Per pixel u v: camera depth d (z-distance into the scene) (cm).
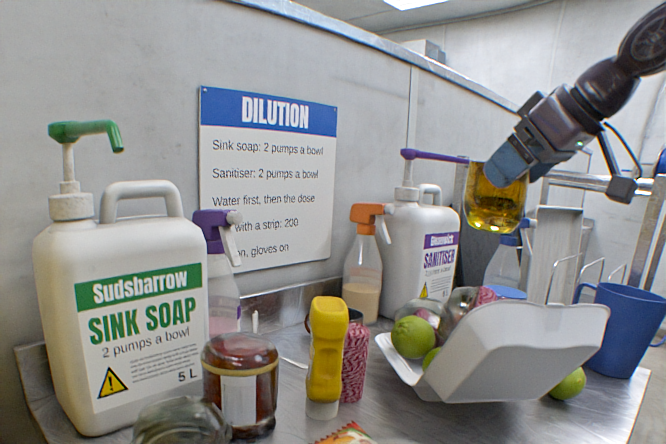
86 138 50.3
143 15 48.7
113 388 47.3
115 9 46.2
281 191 73.8
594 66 34.9
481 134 115.8
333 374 50.1
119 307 44.9
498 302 38.9
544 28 334.4
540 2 329.0
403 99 87.9
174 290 48.8
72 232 41.1
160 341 49.6
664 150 279.9
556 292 133.8
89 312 42.8
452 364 46.0
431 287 87.9
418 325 59.7
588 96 35.6
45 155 47.7
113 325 45.1
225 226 56.9
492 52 375.3
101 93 49.3
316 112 72.9
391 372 66.8
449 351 45.5
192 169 61.9
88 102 48.7
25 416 56.4
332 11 406.1
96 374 45.4
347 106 77.9
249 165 67.7
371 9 391.5
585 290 375.8
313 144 75.0
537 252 109.3
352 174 84.7
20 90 43.0
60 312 41.9
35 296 52.8
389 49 79.1
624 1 294.1
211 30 55.5
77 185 42.6
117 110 51.6
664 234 117.1
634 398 59.0
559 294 137.5
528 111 41.6
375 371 67.0
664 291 320.2
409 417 54.7
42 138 46.7
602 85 34.7
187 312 50.9
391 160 91.5
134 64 50.6
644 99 297.6
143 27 49.3
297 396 59.3
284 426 52.5
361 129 82.3
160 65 52.9
